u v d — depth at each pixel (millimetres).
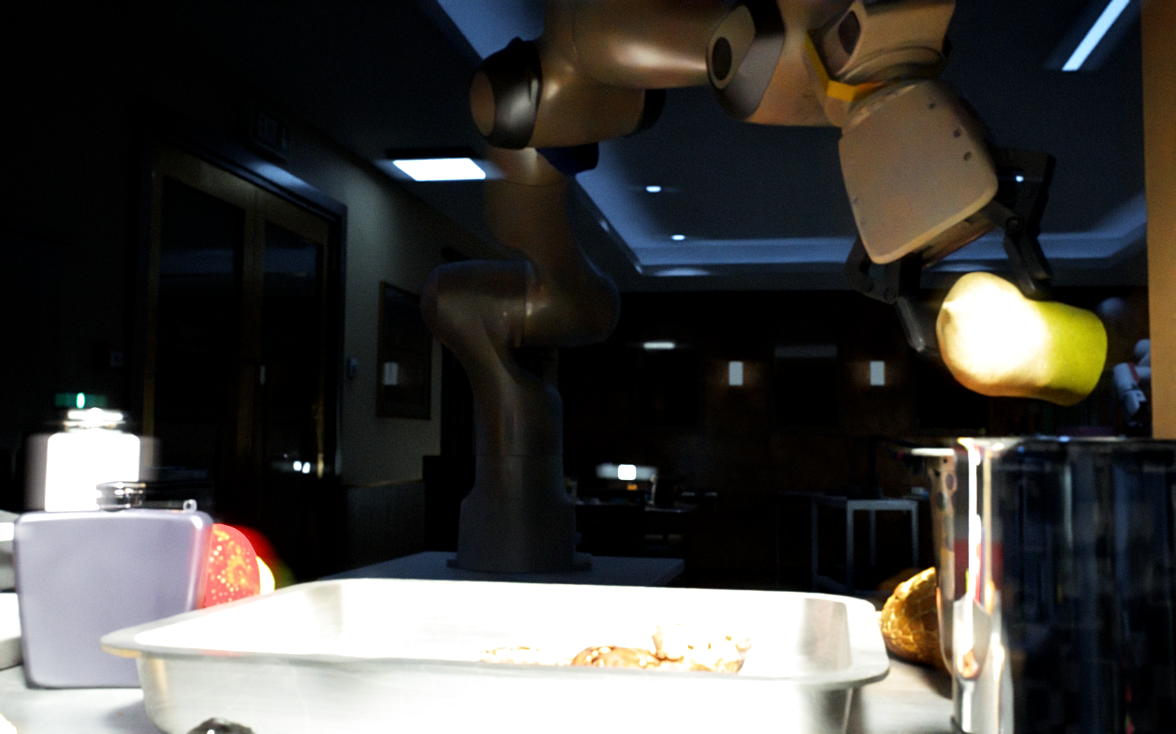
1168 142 661
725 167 6707
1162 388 674
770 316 10044
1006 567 365
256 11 3685
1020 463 364
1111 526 349
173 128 3809
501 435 1471
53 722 520
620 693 443
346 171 5366
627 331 10266
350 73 4292
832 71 819
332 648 686
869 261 837
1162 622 345
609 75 1128
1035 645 356
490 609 696
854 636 522
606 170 6807
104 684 587
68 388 3281
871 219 811
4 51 3019
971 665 377
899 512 9761
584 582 1353
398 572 1441
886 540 9760
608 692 444
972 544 380
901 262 802
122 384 3548
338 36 3904
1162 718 342
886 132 807
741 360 10081
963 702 381
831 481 9873
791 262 9084
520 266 1506
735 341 10103
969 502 383
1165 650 344
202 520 593
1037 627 356
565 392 10314
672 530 9231
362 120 4912
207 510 2953
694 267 9207
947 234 797
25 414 3031
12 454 2979
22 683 603
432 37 3905
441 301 1476
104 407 3453
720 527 9995
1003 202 783
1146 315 9565
